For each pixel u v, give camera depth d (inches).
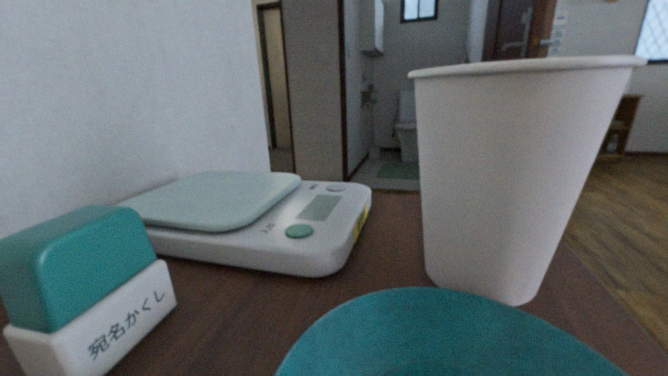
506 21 56.17
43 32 7.88
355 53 110.78
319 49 91.17
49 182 8.24
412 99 142.27
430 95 4.93
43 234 3.95
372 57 146.89
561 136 4.10
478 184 4.75
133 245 4.99
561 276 6.43
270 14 160.86
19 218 7.65
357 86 117.59
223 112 15.36
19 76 7.47
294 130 103.18
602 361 3.50
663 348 37.44
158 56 11.39
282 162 148.21
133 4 10.28
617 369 3.36
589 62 3.57
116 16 9.74
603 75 3.78
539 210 4.64
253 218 7.59
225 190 9.51
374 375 4.12
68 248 3.98
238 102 16.56
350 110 108.57
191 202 8.57
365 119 138.66
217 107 14.88
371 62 145.00
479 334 4.36
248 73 17.32
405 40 141.80
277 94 175.44
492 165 4.51
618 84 3.97
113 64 9.75
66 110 8.53
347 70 100.82
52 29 8.07
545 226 4.81
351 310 4.59
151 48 11.07
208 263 7.56
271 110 177.92
